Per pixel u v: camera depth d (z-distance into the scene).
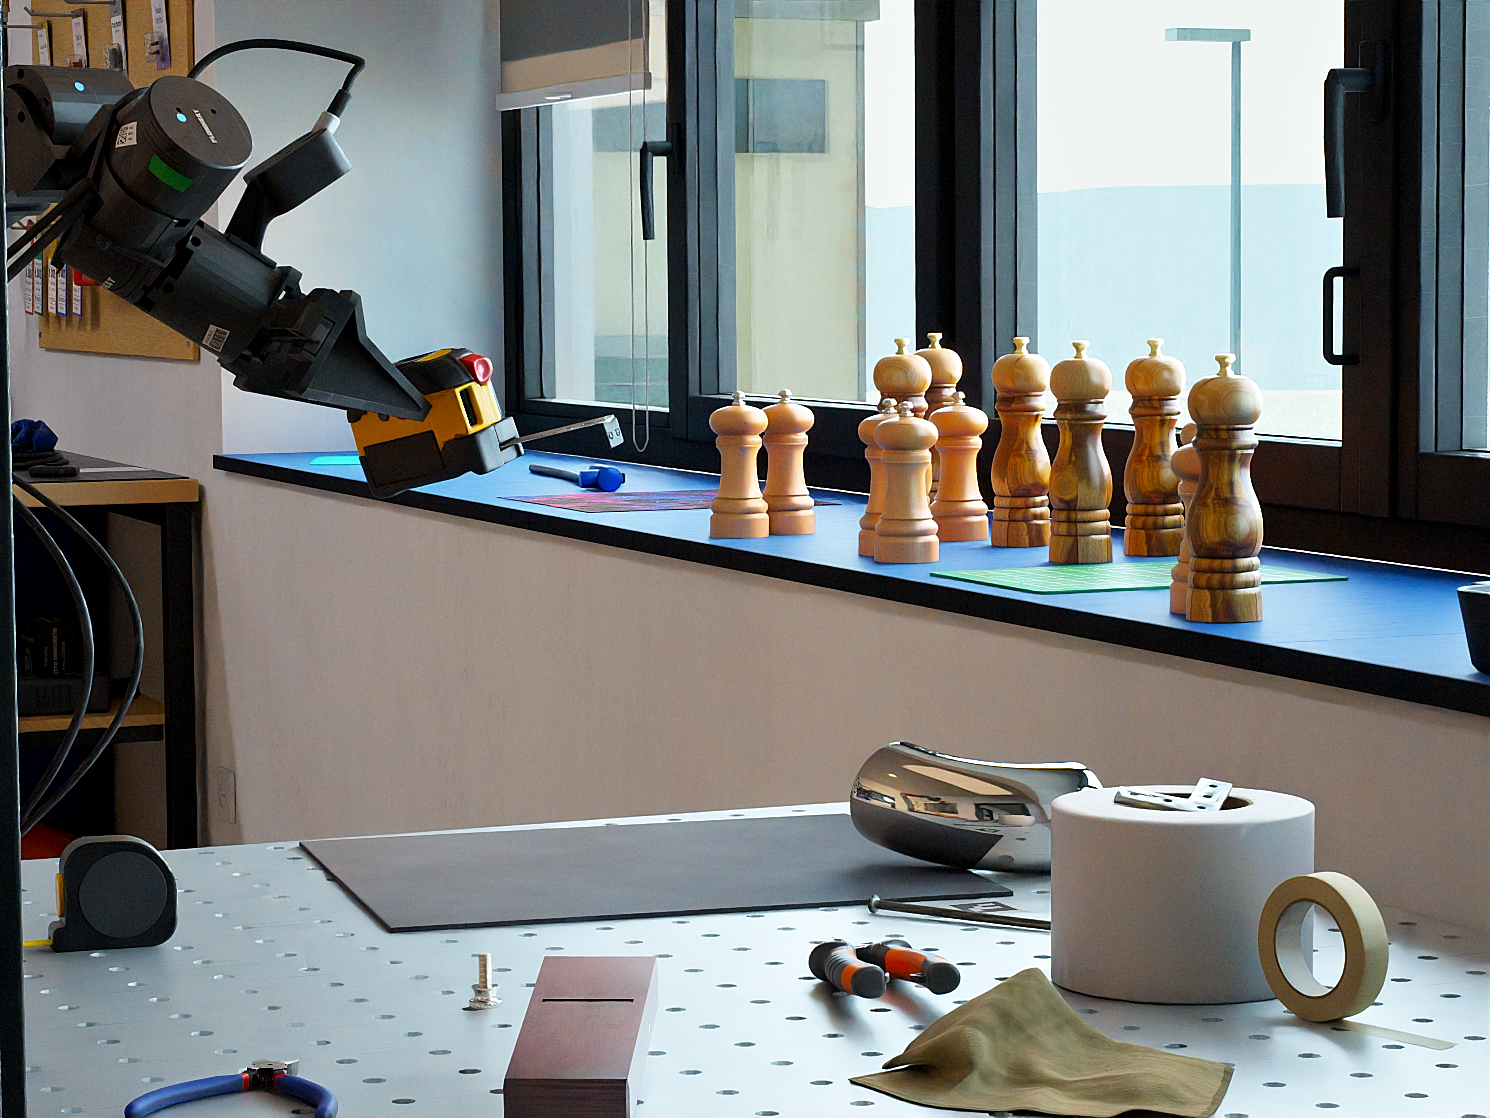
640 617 3.778
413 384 1.903
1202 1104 1.789
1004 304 3.982
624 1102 1.742
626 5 4.959
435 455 1.909
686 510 4.053
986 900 2.382
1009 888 2.427
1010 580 3.070
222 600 5.453
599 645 3.899
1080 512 3.272
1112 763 2.813
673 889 2.414
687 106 4.773
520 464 5.064
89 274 1.859
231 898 2.412
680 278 4.806
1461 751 2.361
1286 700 2.565
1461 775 2.362
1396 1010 2.019
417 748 4.541
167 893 2.241
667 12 4.816
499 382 5.577
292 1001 2.068
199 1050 1.939
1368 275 3.217
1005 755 2.988
